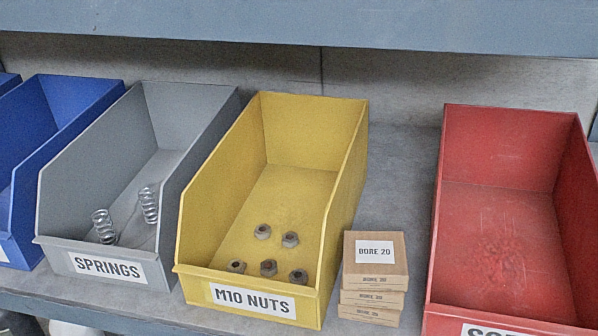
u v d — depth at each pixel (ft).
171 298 1.647
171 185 1.593
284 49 2.387
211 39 0.962
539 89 2.180
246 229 1.875
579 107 2.180
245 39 0.943
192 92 2.127
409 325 1.509
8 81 2.235
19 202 1.693
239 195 1.934
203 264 1.692
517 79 2.180
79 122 1.937
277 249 1.781
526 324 1.278
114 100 2.134
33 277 1.759
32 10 1.031
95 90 2.243
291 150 2.135
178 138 2.293
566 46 0.802
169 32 0.977
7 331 2.589
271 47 2.399
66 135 1.876
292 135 2.089
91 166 1.889
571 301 1.529
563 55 0.811
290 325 1.534
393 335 1.485
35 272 1.778
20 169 1.681
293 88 2.497
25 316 2.650
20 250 1.720
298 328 1.524
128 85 2.757
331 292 1.613
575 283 1.530
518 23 0.801
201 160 1.793
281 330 1.522
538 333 1.300
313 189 2.044
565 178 1.769
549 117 1.770
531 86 2.182
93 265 1.673
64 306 1.692
